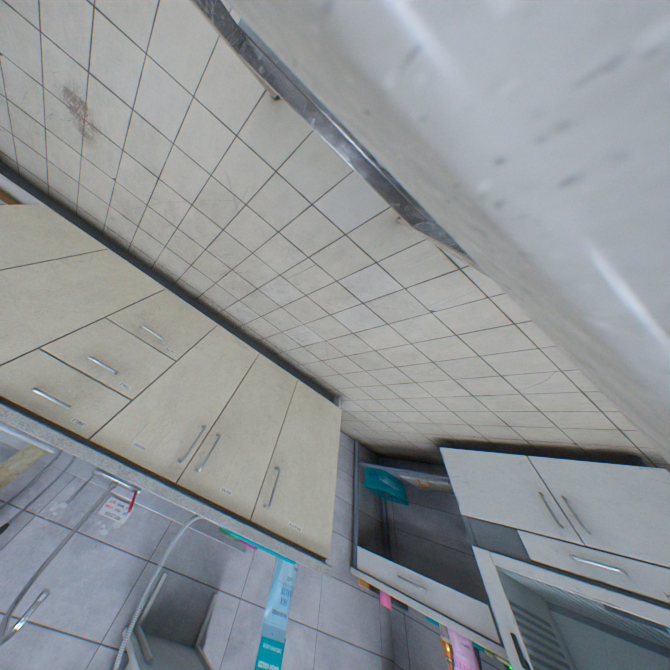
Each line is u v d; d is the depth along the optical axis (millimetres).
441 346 948
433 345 960
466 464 1264
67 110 810
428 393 1195
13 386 634
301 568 1169
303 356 1374
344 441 1939
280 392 1228
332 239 792
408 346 1014
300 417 1203
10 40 714
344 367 1302
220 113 649
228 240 960
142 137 781
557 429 1043
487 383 1000
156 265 1264
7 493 783
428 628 1180
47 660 651
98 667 690
